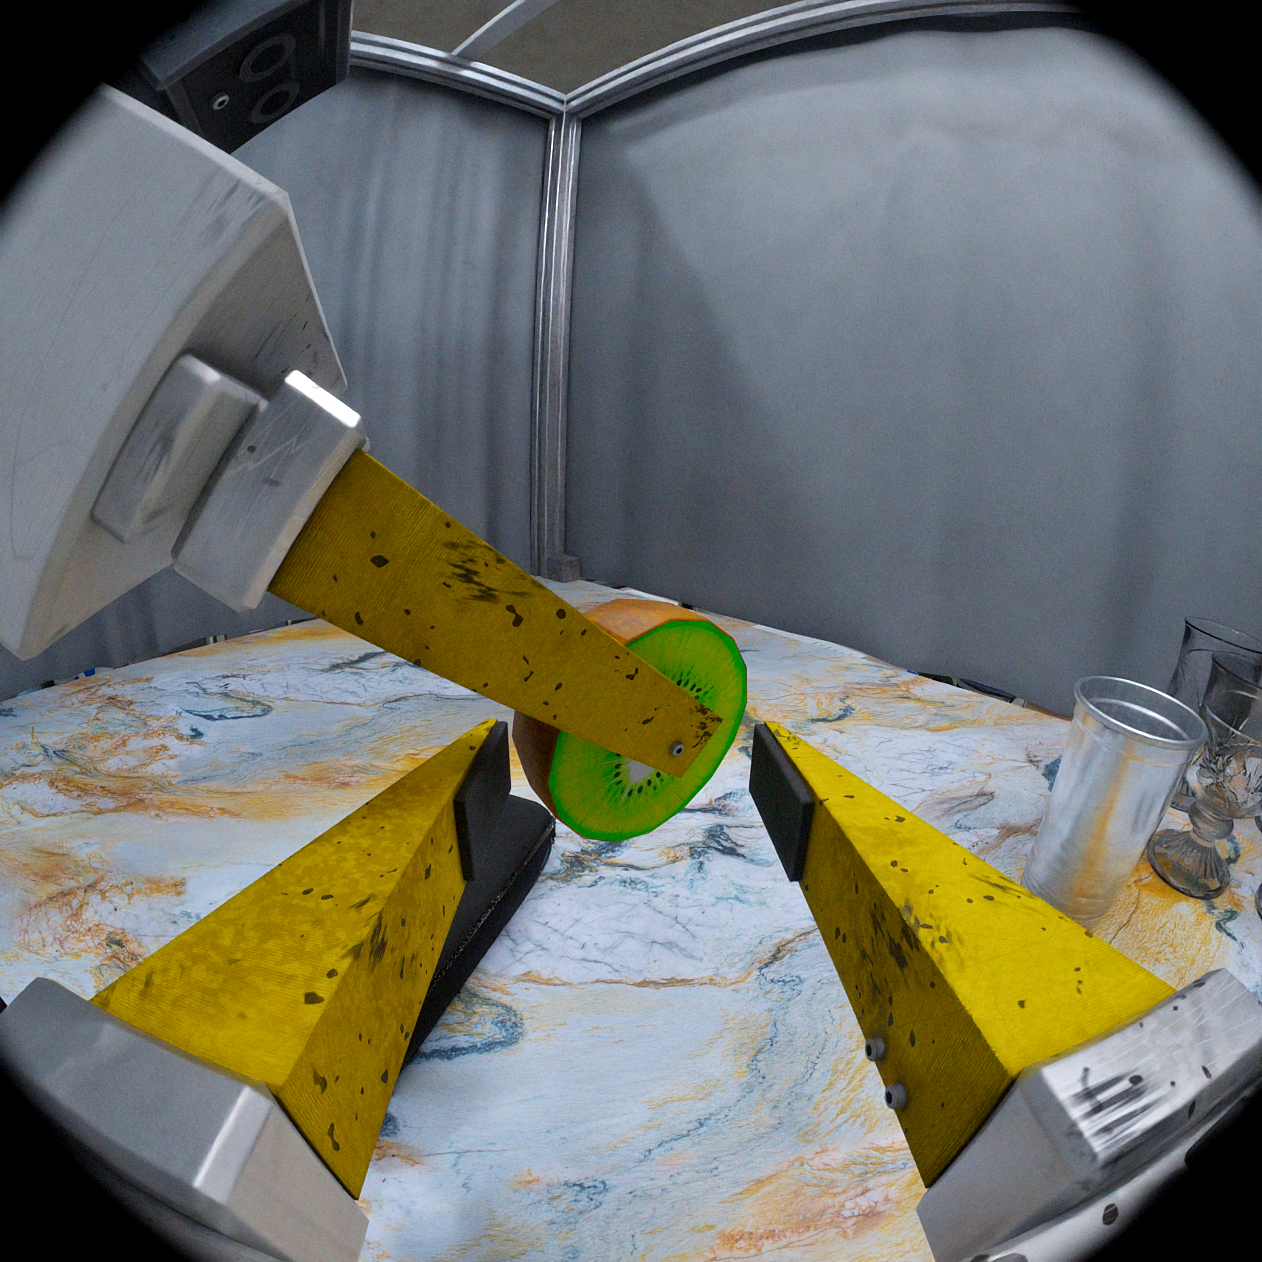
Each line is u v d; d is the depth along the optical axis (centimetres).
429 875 6.3
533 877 27.0
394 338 67.2
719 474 71.4
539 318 79.9
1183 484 35.6
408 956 5.3
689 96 57.4
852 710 49.2
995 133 35.8
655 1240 10.9
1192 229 25.4
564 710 9.0
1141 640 42.0
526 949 23.8
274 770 35.5
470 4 80.0
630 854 30.9
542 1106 16.0
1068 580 45.5
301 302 5.1
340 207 55.0
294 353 6.4
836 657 62.0
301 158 47.4
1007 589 51.5
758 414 65.5
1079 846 20.8
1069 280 37.2
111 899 20.2
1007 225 39.9
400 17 79.5
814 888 7.4
